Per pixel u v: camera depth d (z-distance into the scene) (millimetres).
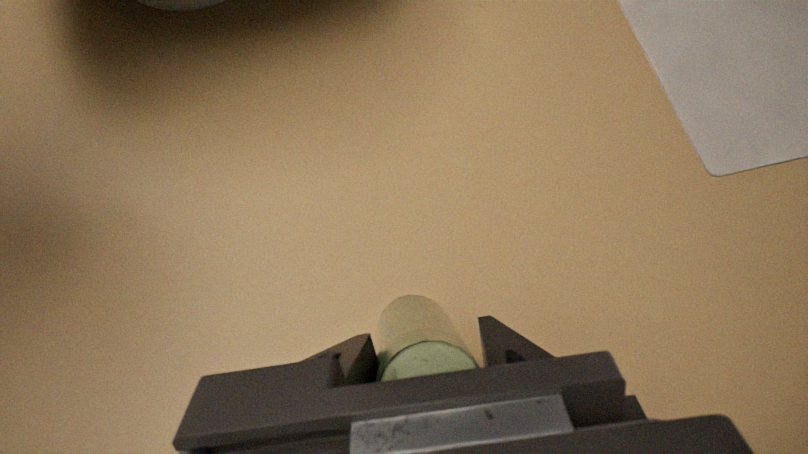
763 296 298
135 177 294
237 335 266
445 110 328
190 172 298
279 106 319
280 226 290
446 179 310
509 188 311
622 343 281
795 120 345
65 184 289
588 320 284
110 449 243
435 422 94
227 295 274
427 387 98
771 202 322
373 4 355
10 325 259
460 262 291
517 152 321
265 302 274
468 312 281
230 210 291
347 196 300
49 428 244
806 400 278
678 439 81
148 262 277
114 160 297
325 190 301
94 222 282
